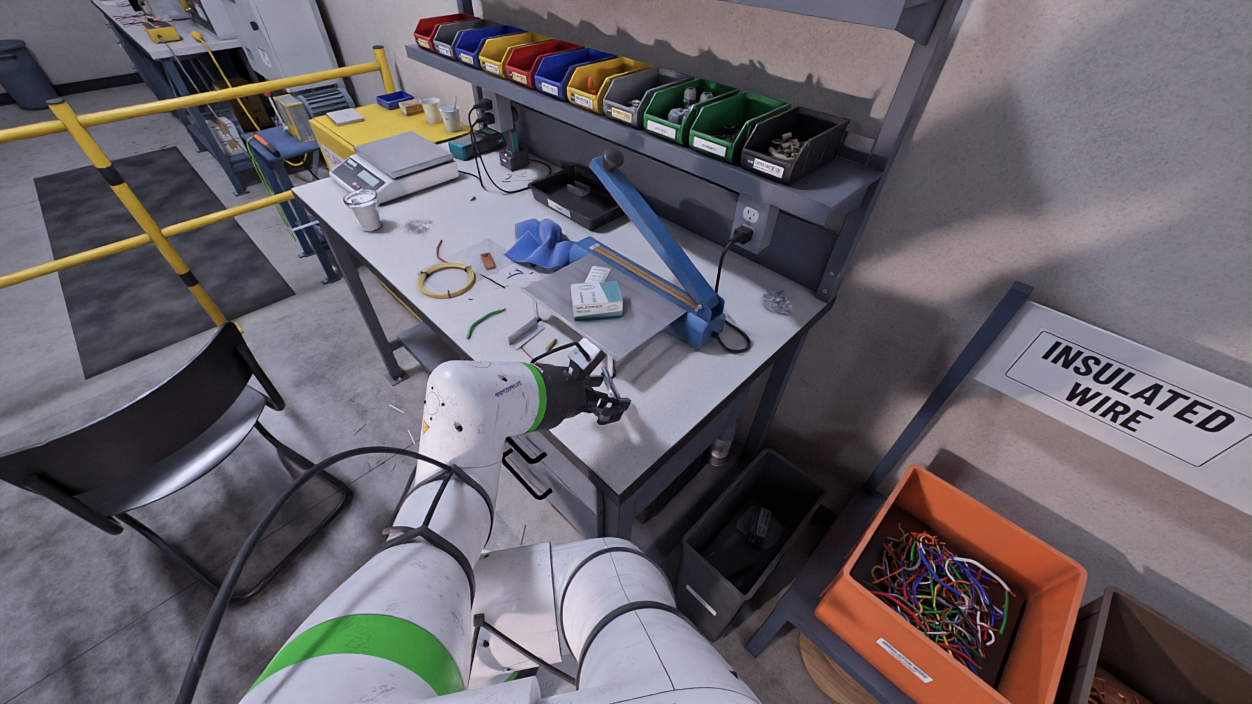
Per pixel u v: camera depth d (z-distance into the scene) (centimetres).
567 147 158.5
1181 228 72.8
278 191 257.7
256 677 134.2
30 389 208.2
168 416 109.3
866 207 96.6
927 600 104.3
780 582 154.5
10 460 91.1
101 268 272.0
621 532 96.1
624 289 104.6
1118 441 85.6
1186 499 89.0
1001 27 76.2
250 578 153.2
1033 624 97.9
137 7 354.2
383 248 128.7
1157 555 97.0
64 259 181.8
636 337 93.6
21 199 329.8
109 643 139.7
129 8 362.8
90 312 244.5
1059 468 102.4
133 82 515.5
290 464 183.2
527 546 61.1
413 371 218.9
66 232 299.0
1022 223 86.5
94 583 151.5
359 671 24.7
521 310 110.7
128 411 100.9
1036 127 79.0
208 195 336.2
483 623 52.0
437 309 110.6
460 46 138.3
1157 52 66.4
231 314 244.8
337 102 236.4
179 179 353.4
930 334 108.3
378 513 169.5
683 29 115.3
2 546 159.5
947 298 101.9
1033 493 109.1
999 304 87.5
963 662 95.7
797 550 162.0
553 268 123.0
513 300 113.4
